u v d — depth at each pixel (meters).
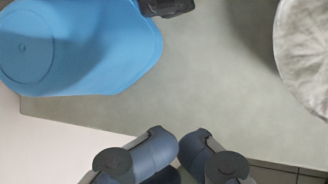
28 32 0.218
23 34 0.219
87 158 0.507
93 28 0.234
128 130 0.317
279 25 0.230
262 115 0.283
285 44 0.229
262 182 1.209
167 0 0.246
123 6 0.279
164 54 0.300
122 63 0.263
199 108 0.297
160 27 0.299
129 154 0.149
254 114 0.285
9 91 0.362
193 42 0.292
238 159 0.155
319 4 0.223
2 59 0.226
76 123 0.332
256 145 0.287
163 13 0.260
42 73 0.218
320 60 0.224
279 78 0.276
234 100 0.288
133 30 0.270
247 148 0.289
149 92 0.308
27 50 0.219
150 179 0.165
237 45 0.283
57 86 0.223
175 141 0.157
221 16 0.283
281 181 1.190
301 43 0.227
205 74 0.292
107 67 0.251
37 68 0.219
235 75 0.286
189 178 0.901
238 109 0.288
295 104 0.275
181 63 0.297
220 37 0.286
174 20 0.295
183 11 0.279
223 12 0.283
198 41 0.291
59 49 0.213
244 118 0.287
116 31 0.253
